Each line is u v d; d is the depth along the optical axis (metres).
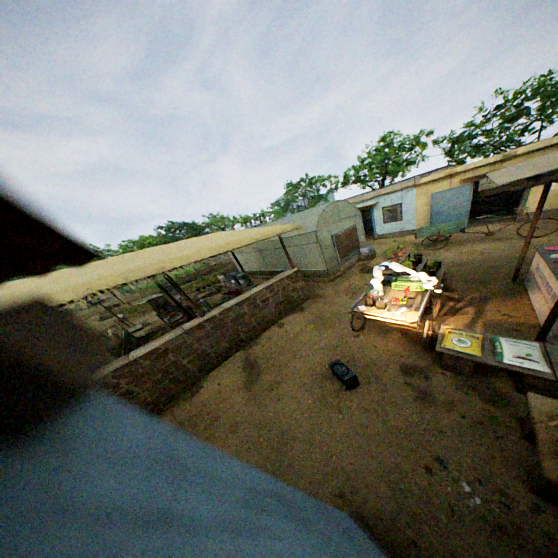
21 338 0.120
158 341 2.316
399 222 7.729
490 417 1.432
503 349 1.475
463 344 1.620
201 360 2.726
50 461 0.122
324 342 2.805
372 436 1.524
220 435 1.881
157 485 0.174
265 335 3.446
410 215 7.316
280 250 5.611
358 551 0.553
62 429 0.147
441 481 1.196
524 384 1.444
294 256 5.375
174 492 0.184
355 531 0.785
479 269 3.596
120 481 0.149
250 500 0.291
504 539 0.953
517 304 2.462
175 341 2.434
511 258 3.659
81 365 0.146
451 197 6.130
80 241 0.270
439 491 1.159
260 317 3.438
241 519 0.233
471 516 1.044
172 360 2.446
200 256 2.274
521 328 2.100
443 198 6.249
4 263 0.267
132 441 0.196
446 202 6.277
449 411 1.542
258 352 3.019
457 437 1.376
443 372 1.862
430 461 1.296
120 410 0.222
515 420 1.375
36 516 0.097
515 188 0.849
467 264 3.926
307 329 3.257
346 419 1.699
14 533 0.087
